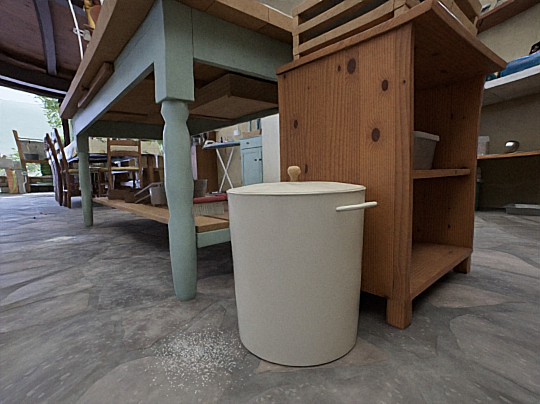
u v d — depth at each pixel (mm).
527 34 2206
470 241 880
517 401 442
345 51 618
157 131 2271
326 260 457
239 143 4526
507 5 2090
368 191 607
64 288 848
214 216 933
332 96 654
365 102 594
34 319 687
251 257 481
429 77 820
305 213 440
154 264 1066
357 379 443
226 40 766
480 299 708
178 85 684
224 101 1268
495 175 2304
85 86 1267
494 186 2313
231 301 740
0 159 6878
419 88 930
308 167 726
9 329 666
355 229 486
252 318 502
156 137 2268
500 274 876
